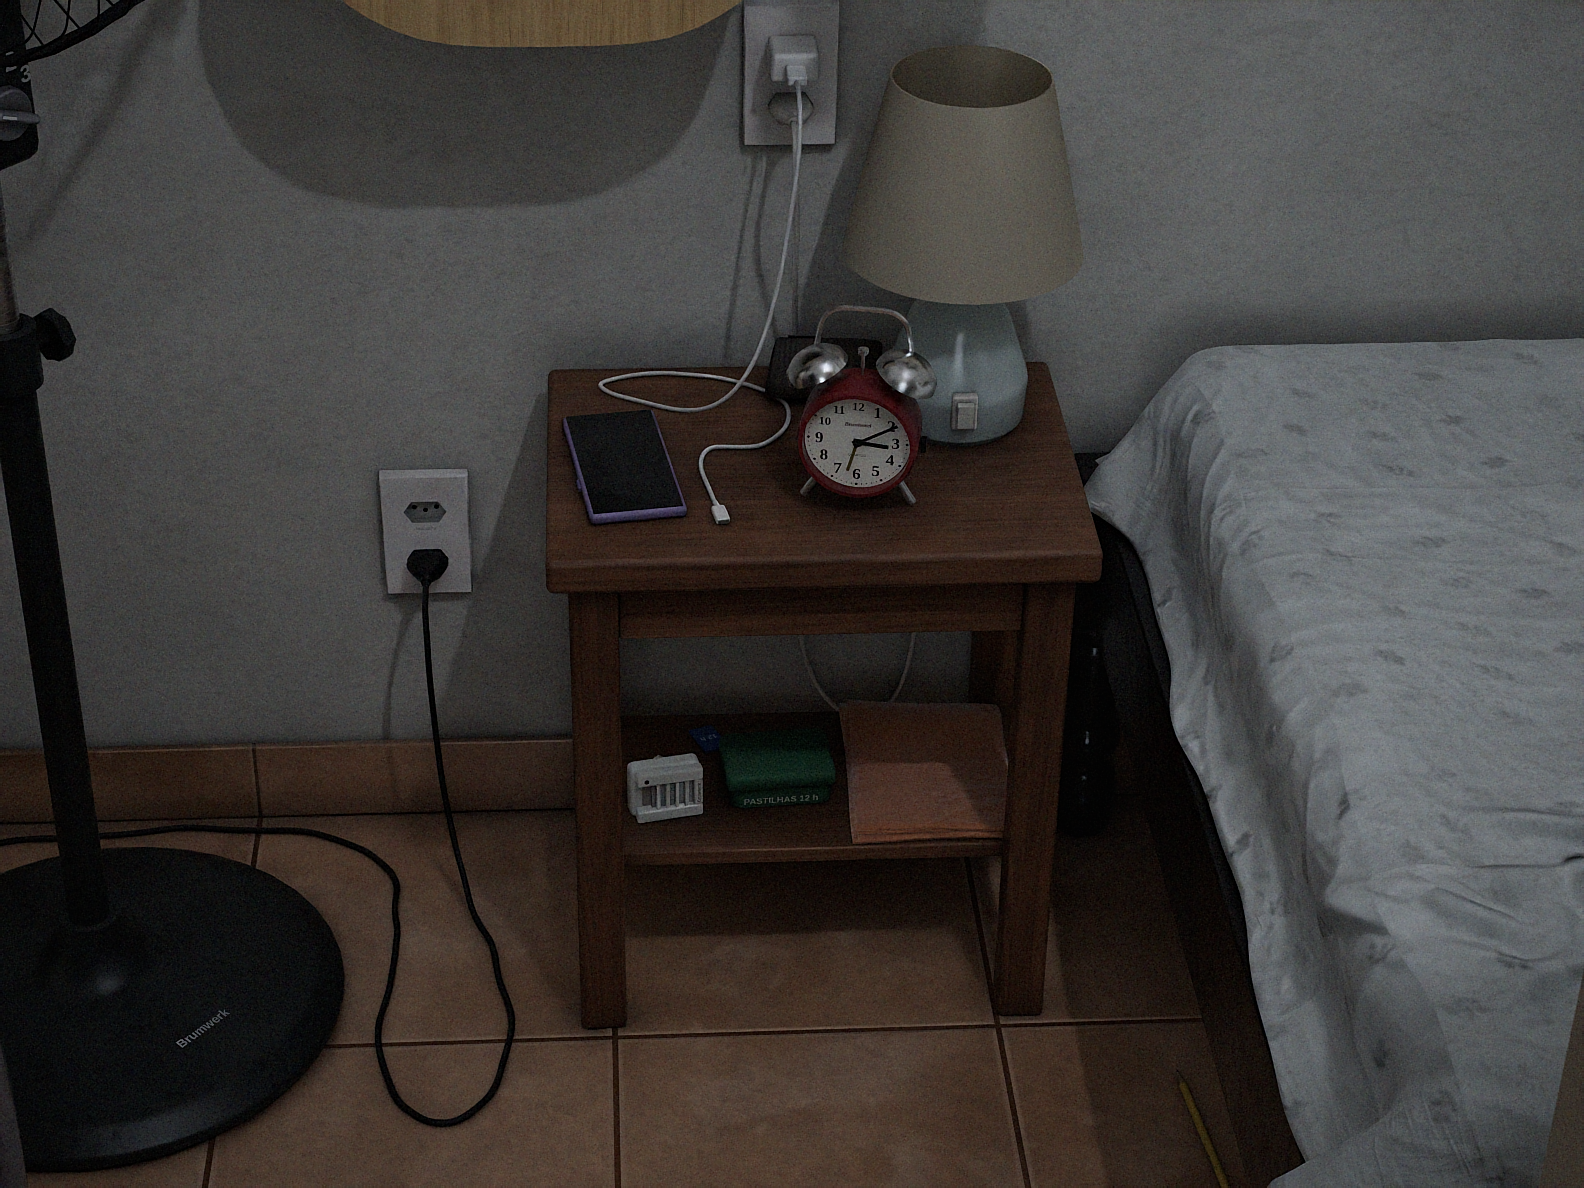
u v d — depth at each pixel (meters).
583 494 2.239
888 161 2.205
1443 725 1.951
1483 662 2.015
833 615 2.239
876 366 2.175
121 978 2.392
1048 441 2.333
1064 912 2.576
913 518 2.229
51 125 2.312
